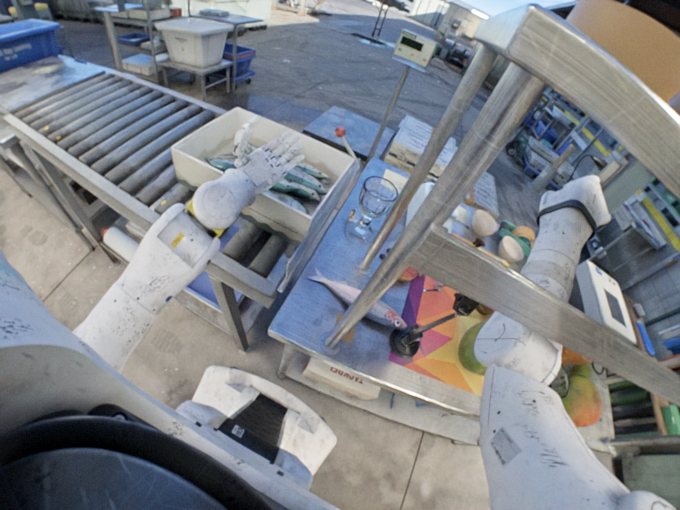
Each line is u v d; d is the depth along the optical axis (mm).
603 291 621
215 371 822
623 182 779
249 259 613
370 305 321
